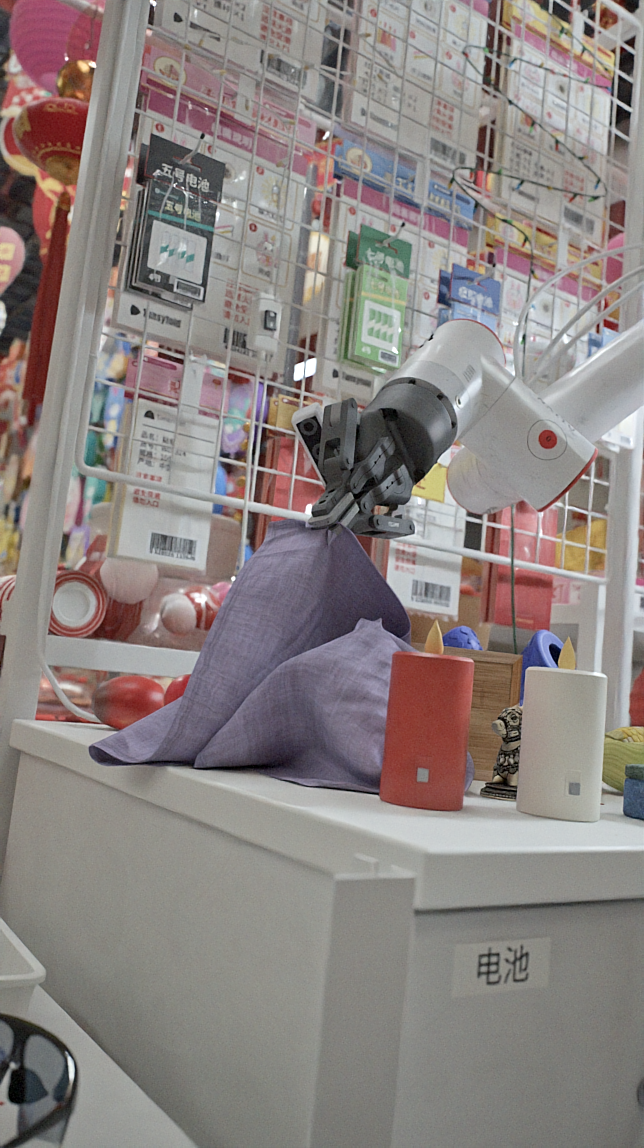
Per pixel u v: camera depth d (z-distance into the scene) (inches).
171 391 41.15
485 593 51.52
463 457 38.59
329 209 73.91
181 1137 16.60
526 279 54.11
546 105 56.13
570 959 17.97
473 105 52.66
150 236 37.48
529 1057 17.22
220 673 24.71
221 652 24.99
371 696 23.49
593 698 21.93
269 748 24.97
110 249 38.92
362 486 28.59
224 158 43.59
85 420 37.79
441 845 16.08
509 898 16.55
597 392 38.81
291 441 44.30
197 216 38.65
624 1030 18.65
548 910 17.75
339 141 150.65
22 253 170.82
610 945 18.61
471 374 33.22
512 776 24.66
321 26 47.17
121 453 40.61
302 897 18.52
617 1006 18.59
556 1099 17.51
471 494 38.69
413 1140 15.68
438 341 34.18
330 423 29.00
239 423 127.99
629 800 23.46
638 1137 18.65
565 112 56.99
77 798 28.75
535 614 52.16
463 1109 16.30
